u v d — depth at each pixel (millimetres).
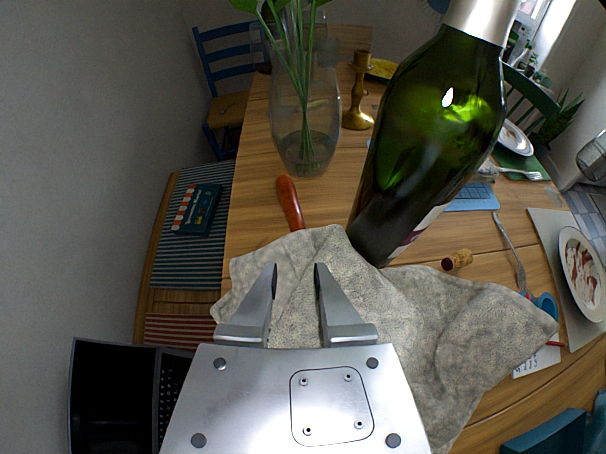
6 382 124
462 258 224
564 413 102
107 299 446
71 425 183
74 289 344
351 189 312
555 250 223
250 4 115
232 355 92
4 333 153
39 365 206
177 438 52
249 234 289
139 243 612
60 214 319
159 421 353
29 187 234
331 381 79
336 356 91
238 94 1071
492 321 137
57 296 294
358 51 272
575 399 108
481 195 290
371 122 381
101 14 277
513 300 127
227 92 1226
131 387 337
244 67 985
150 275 592
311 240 248
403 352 159
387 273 230
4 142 161
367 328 109
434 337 204
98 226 439
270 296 151
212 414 64
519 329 112
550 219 251
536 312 101
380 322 178
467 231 265
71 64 262
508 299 132
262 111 435
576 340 148
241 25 776
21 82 156
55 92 247
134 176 589
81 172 374
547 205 273
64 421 205
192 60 909
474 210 280
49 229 289
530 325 103
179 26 703
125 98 493
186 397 69
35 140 231
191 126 989
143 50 515
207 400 69
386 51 968
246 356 92
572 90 672
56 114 268
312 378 81
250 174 341
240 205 313
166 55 665
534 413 127
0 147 155
